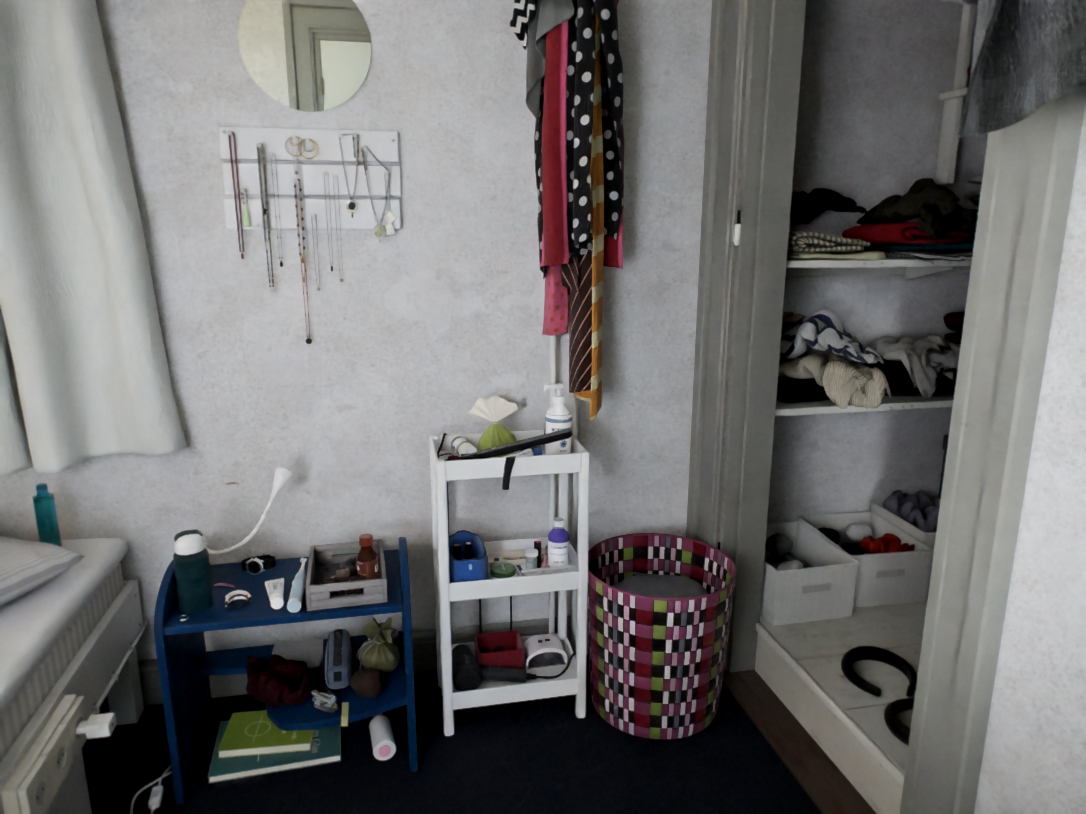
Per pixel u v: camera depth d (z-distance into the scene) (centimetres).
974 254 113.6
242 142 173.2
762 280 189.0
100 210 160.8
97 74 157.0
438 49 179.1
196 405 186.1
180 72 169.2
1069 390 99.0
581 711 193.3
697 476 213.6
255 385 187.9
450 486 204.4
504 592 181.4
